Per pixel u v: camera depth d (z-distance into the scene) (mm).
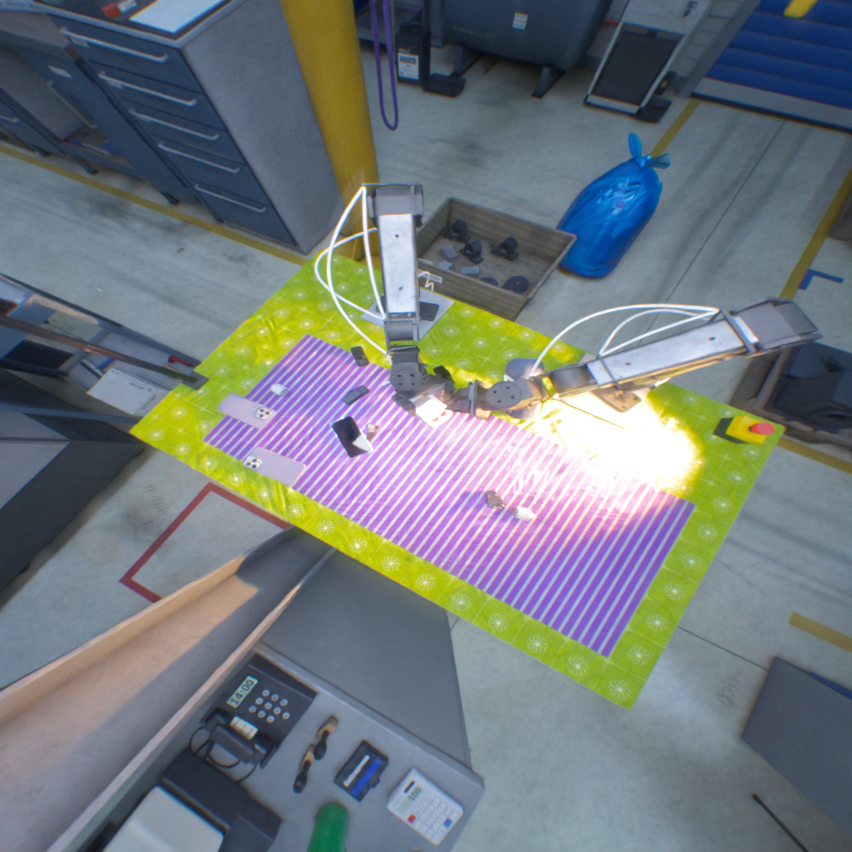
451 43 2129
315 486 715
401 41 2008
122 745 362
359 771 610
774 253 1734
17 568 1376
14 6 1155
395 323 458
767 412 1358
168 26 894
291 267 1849
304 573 890
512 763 1180
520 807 1145
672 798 1134
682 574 636
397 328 460
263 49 1061
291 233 1685
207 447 752
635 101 1978
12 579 1391
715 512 664
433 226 1556
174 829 523
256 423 751
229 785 611
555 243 1501
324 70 933
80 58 1147
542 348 785
